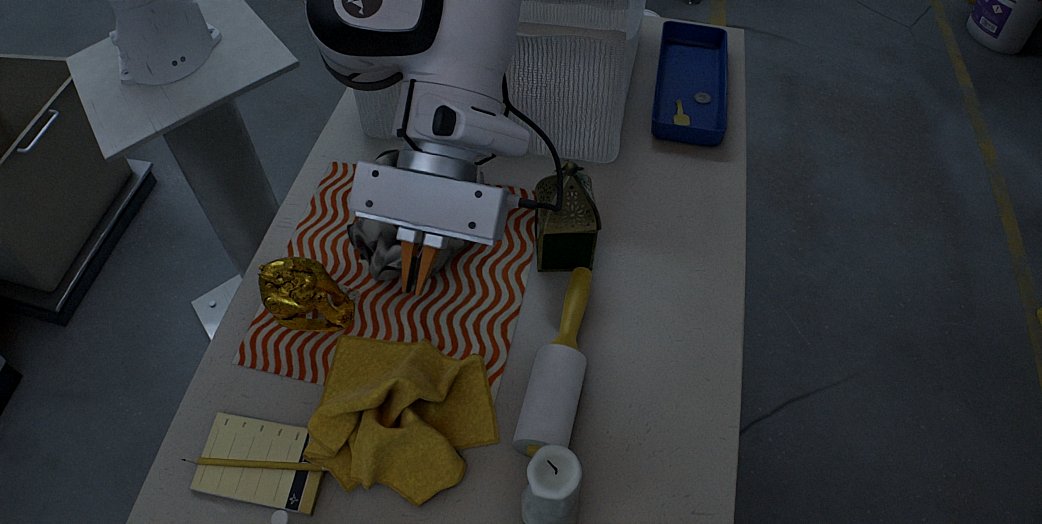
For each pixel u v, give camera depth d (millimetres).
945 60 2426
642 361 717
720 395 692
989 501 1415
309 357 720
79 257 1775
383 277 760
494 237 564
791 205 1973
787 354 1675
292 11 2613
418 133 547
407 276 588
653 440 664
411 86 550
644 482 638
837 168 2066
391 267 772
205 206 1293
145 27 969
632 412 682
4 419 1553
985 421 1539
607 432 670
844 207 1968
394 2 519
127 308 1769
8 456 1491
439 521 616
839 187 2017
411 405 686
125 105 1013
